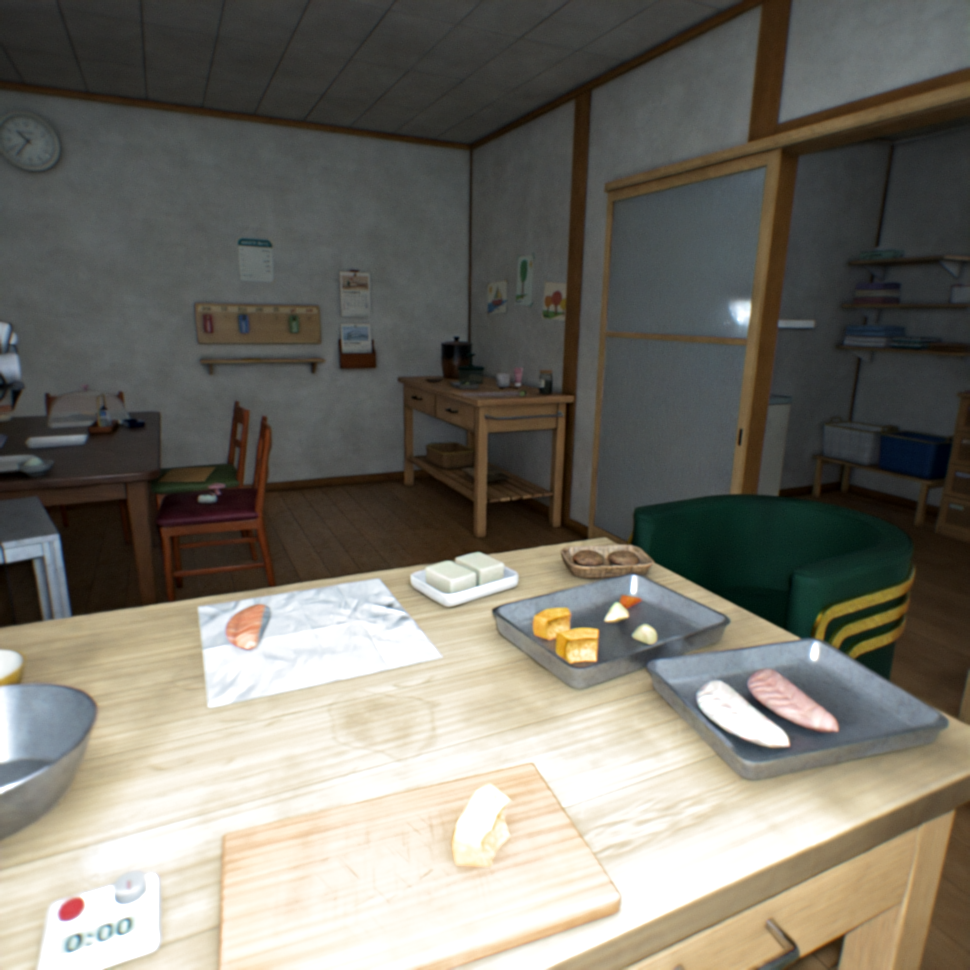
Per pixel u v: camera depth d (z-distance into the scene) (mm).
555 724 761
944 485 4172
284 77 3608
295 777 667
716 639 949
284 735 732
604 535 3816
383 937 476
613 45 3099
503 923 489
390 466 5305
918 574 3560
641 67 3232
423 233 4985
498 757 703
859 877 708
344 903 503
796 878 596
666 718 776
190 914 514
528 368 4516
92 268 4152
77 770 635
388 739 729
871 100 2223
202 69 3510
